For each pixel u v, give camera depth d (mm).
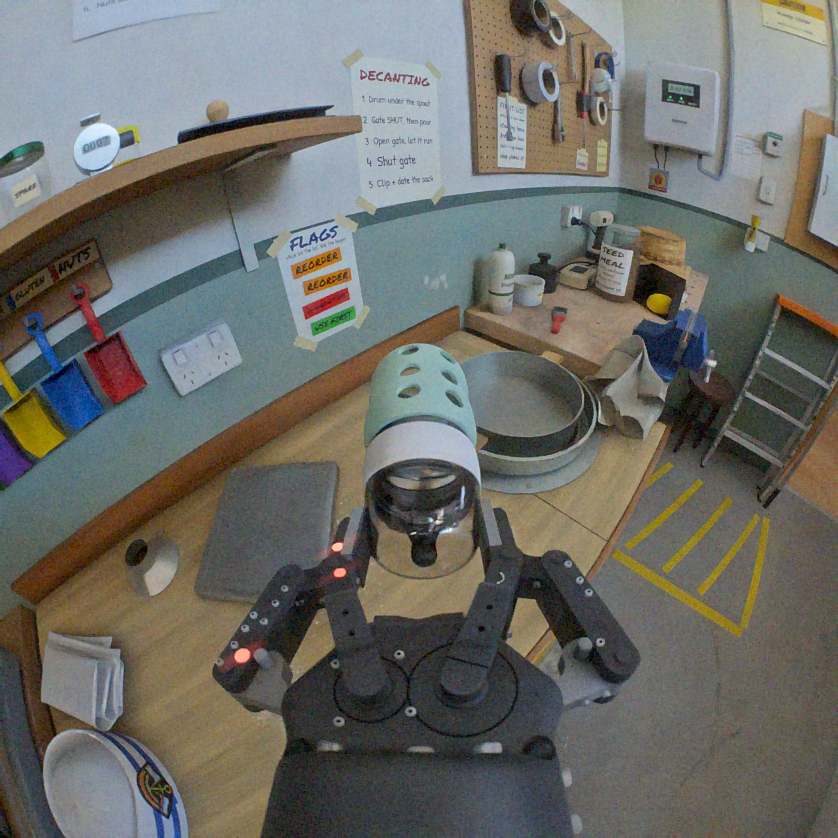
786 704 501
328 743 52
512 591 103
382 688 72
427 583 410
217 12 197
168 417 468
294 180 442
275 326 549
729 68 551
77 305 284
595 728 727
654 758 582
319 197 487
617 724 718
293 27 279
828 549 897
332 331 639
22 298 217
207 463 538
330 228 530
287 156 412
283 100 353
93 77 150
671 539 1211
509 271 787
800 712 438
